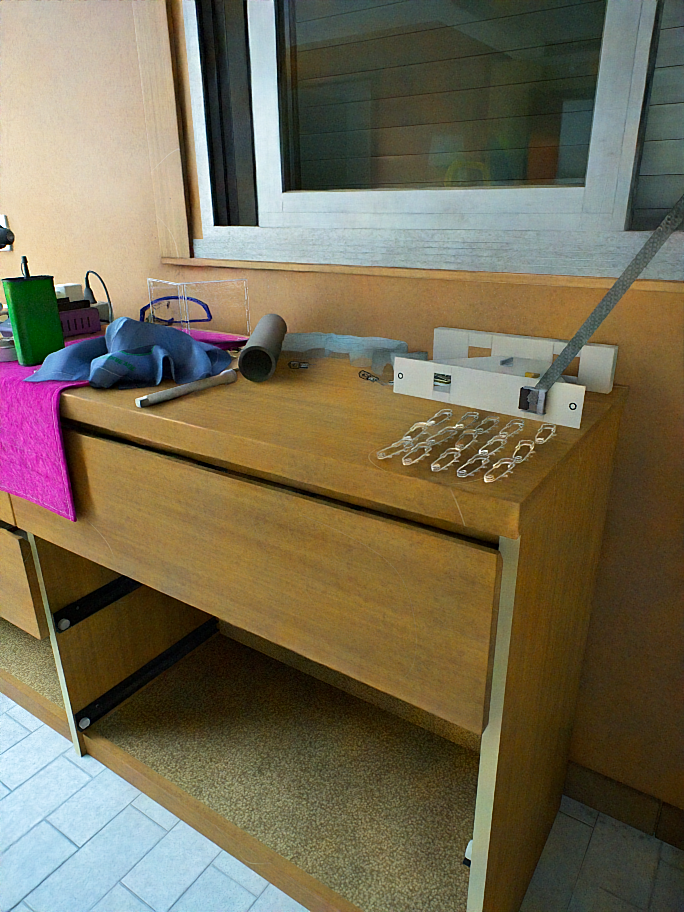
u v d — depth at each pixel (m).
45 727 1.289
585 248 0.836
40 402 0.839
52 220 1.442
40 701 1.288
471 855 0.696
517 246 0.884
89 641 1.178
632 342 0.844
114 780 1.168
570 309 0.875
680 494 0.870
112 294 1.406
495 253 0.904
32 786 1.157
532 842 0.925
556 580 0.702
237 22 1.171
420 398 0.785
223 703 1.284
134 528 0.831
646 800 1.037
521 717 0.688
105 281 1.405
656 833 1.047
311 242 1.070
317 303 1.107
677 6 0.832
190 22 1.067
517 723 0.677
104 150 1.280
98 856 1.031
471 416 0.716
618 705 1.025
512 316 0.923
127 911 0.950
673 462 0.862
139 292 1.354
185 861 1.022
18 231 1.527
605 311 0.639
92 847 1.045
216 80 1.118
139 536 0.830
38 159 1.402
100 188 1.321
